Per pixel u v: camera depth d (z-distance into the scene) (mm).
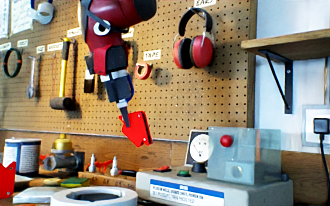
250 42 826
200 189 714
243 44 837
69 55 1584
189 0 1161
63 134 1195
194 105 1115
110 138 1398
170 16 1210
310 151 931
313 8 955
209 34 1098
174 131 1160
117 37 807
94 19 774
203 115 1090
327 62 896
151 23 1267
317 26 945
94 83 1456
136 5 724
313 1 957
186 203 734
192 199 725
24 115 1793
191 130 1017
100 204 653
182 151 1160
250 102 1012
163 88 1206
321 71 929
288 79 974
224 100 1045
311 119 876
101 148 1428
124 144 1343
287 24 996
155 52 1243
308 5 964
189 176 789
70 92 1559
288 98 970
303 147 943
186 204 734
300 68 963
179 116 1151
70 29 1593
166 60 1207
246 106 997
